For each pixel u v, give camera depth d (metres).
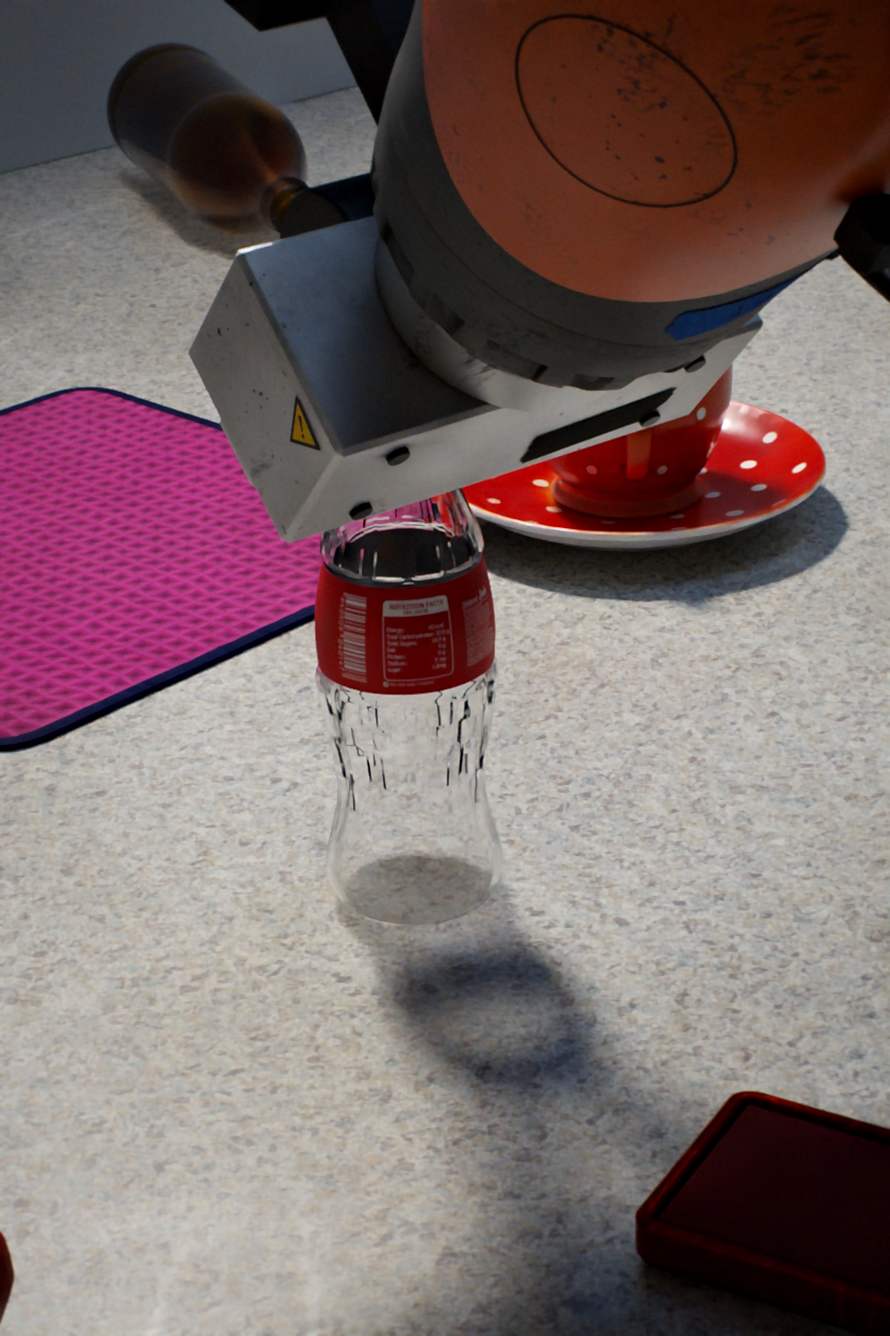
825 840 0.830
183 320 1.305
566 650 0.958
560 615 0.985
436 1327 0.630
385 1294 0.641
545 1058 0.728
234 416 0.680
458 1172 0.683
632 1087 0.715
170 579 1.019
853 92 0.492
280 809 0.859
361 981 0.766
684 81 0.502
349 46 0.679
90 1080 0.725
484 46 0.533
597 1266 0.648
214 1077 0.725
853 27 0.480
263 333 0.652
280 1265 0.652
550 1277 0.645
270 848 0.836
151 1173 0.687
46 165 1.569
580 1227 0.662
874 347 1.240
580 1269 0.647
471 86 0.547
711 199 0.530
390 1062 0.729
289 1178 0.683
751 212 0.531
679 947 0.777
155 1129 0.704
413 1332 0.628
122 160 1.574
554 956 0.775
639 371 0.620
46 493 1.101
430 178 0.588
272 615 0.987
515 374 0.645
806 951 0.773
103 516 1.077
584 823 0.844
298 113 1.661
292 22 0.680
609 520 1.044
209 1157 0.692
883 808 0.848
